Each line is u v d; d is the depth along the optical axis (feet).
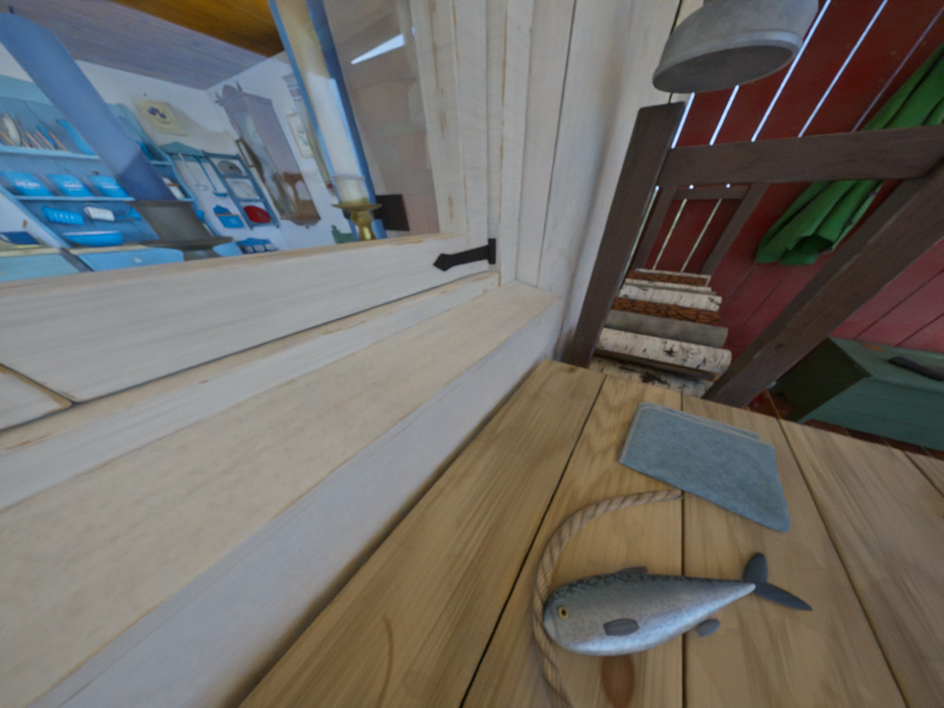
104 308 0.320
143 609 0.251
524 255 1.097
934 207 0.852
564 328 2.049
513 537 0.763
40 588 0.250
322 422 0.443
